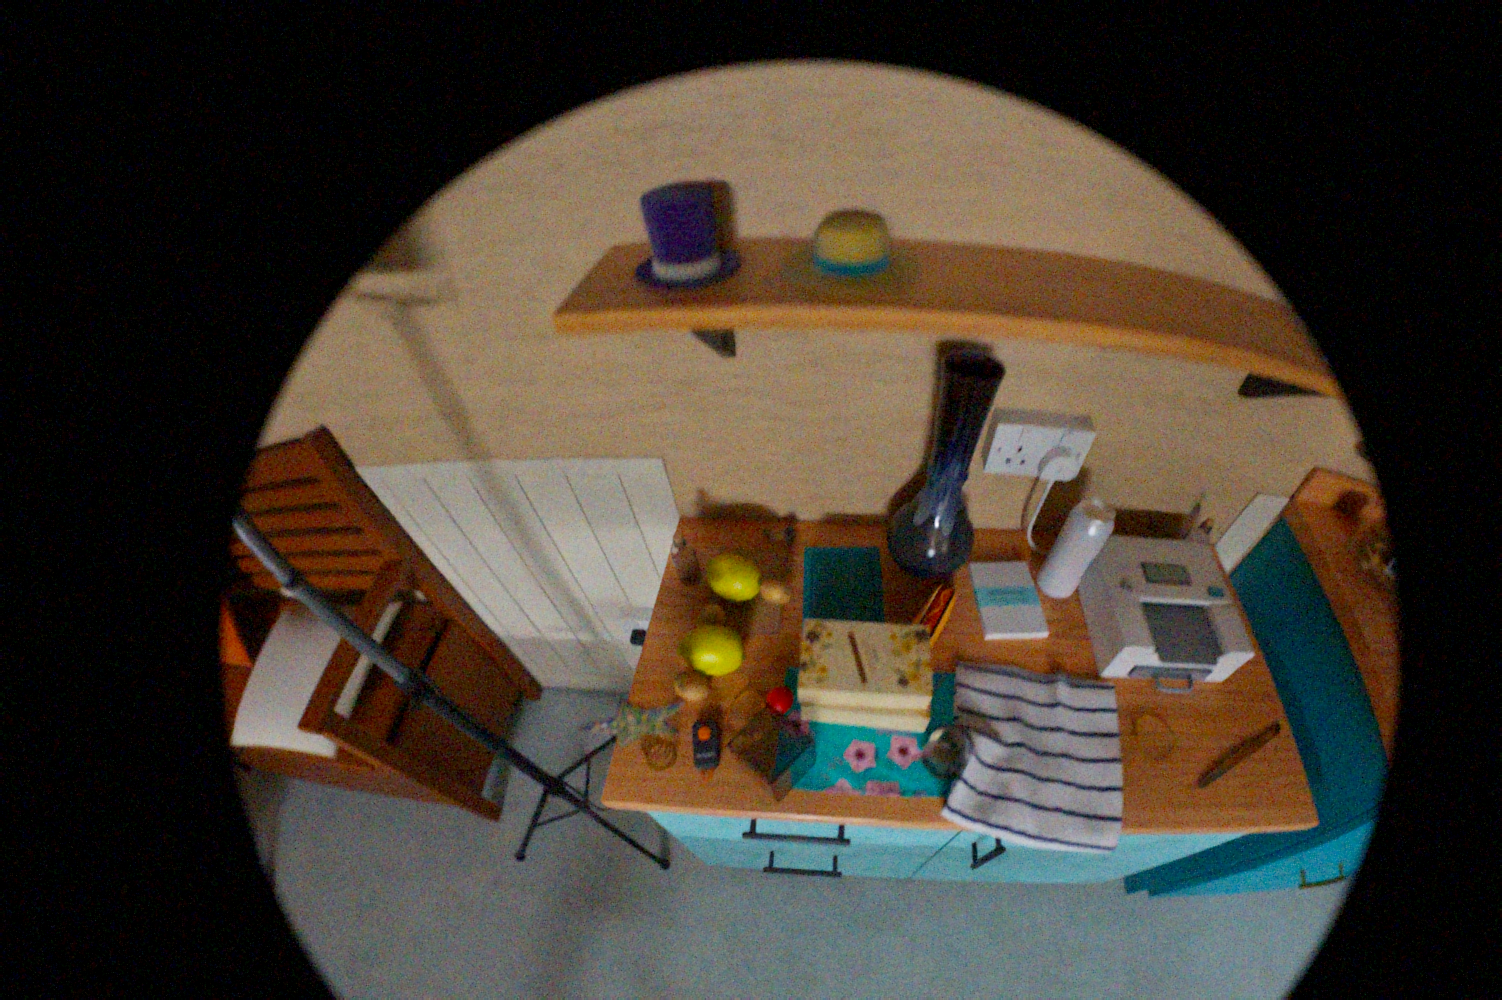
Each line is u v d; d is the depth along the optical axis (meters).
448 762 1.203
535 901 1.281
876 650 0.690
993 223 0.522
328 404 0.744
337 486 0.837
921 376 0.695
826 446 0.805
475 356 0.689
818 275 0.479
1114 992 1.144
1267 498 0.793
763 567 0.877
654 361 0.697
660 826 1.389
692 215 0.433
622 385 0.731
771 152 0.477
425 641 1.161
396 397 0.744
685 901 1.286
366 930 1.216
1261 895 1.236
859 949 1.223
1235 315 0.474
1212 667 0.710
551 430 0.802
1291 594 0.803
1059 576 0.795
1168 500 0.835
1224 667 0.708
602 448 0.831
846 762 0.694
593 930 1.246
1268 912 1.210
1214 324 0.453
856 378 0.705
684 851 1.353
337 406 0.750
